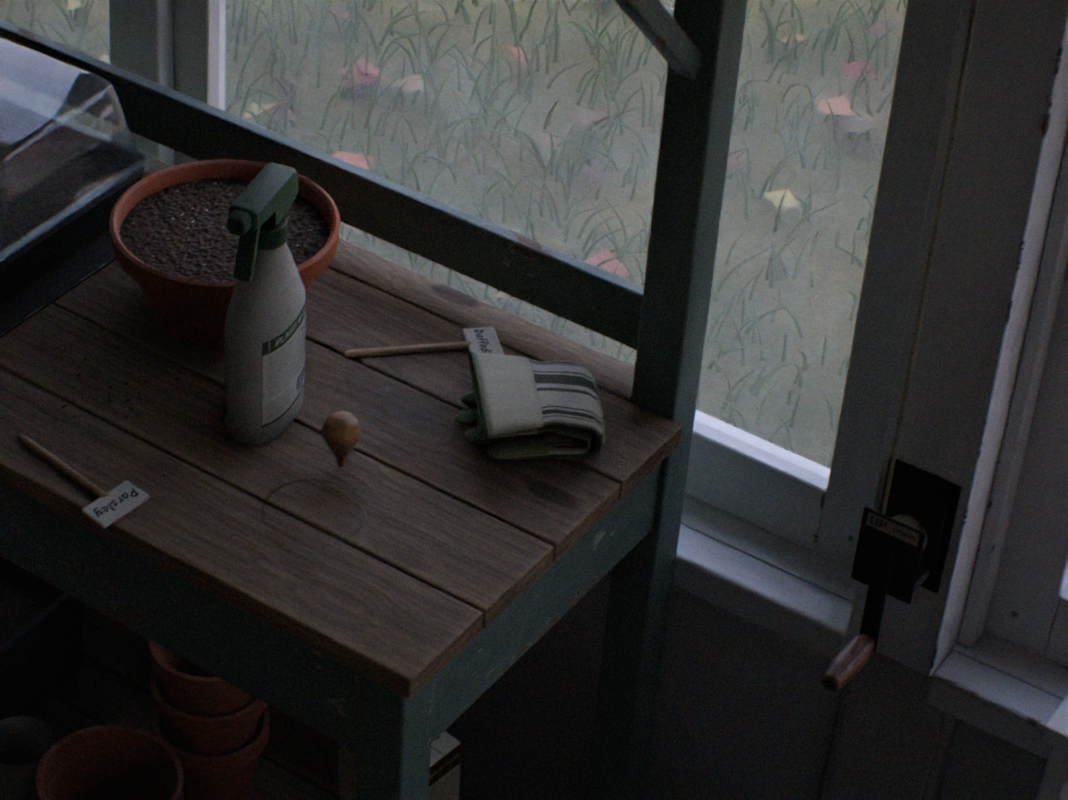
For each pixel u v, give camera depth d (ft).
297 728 9.210
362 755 6.921
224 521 7.039
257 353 7.105
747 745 8.572
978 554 7.575
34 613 9.182
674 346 7.401
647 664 8.167
